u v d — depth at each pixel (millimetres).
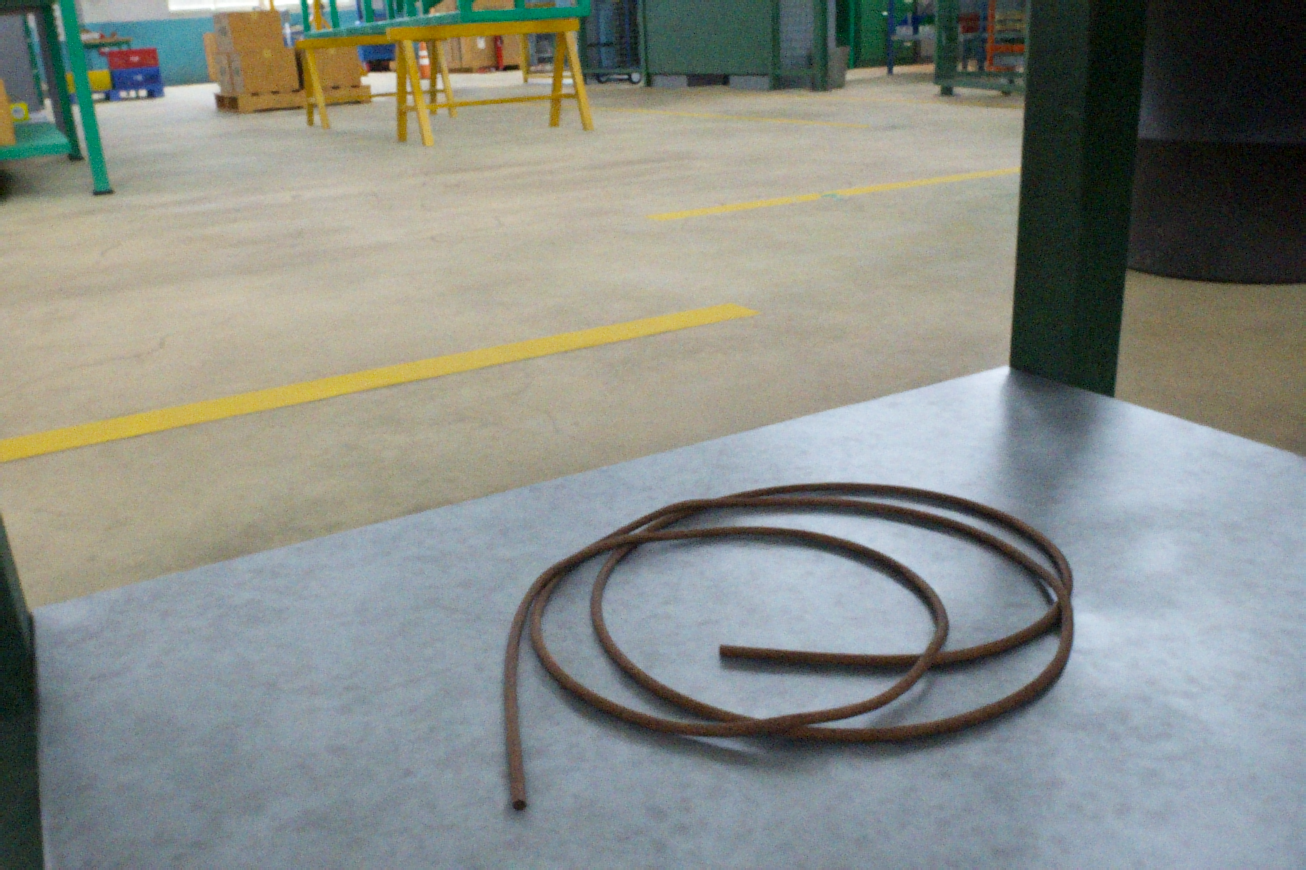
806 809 255
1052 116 515
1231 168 1510
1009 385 542
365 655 329
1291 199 1499
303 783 272
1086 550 371
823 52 6690
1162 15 1527
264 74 8033
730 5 7399
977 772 264
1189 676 297
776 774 267
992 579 355
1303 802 246
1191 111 1523
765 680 307
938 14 5679
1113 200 522
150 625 352
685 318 1507
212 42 17345
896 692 290
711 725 281
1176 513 394
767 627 334
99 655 335
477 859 244
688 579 366
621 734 286
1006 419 496
